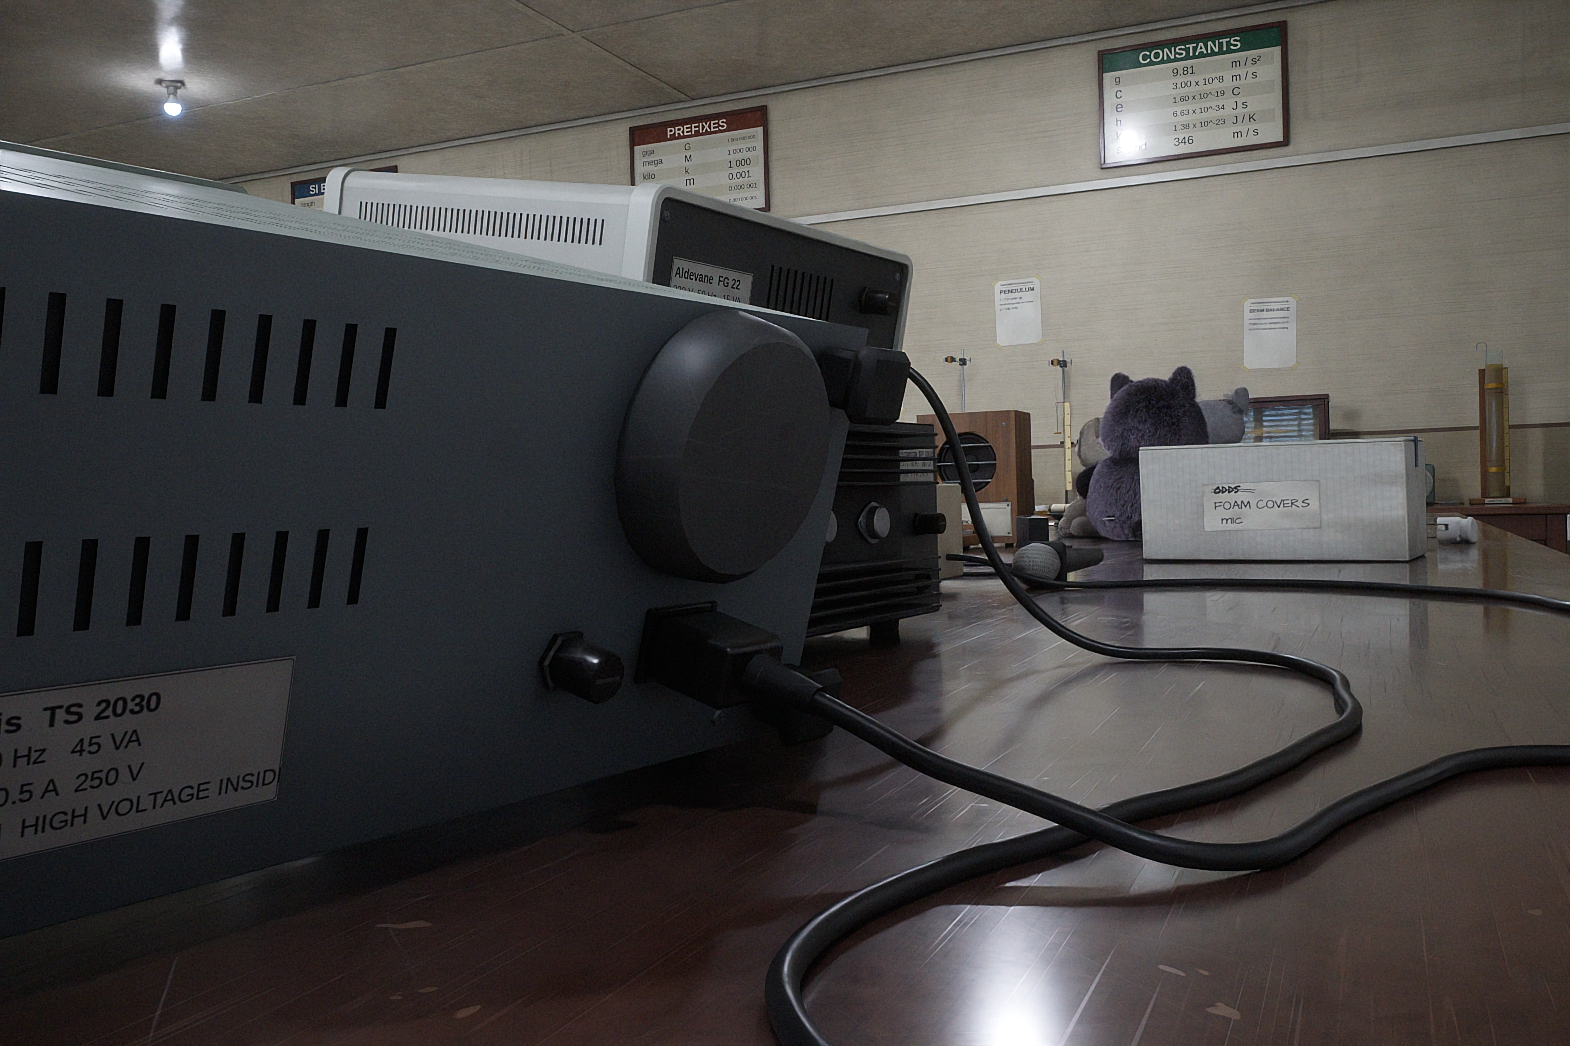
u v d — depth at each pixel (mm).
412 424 298
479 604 329
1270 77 5571
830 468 439
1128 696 576
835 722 360
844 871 320
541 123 6997
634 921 287
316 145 7292
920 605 828
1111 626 870
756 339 362
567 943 273
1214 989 238
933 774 341
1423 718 502
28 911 256
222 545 268
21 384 229
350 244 292
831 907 272
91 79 6085
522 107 6706
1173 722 509
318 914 298
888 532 834
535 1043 223
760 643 379
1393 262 5407
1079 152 5911
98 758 259
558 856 341
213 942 281
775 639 386
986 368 6112
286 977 258
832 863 327
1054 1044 217
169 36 5569
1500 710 514
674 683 379
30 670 244
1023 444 2224
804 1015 216
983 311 6110
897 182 6262
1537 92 5182
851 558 793
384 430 292
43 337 230
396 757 321
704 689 372
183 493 259
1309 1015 225
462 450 312
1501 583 1128
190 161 7546
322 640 294
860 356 403
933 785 411
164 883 278
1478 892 290
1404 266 5391
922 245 6220
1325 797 381
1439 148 5324
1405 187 5381
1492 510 4575
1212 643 760
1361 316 5462
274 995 249
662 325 355
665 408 348
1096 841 341
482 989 249
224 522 267
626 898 303
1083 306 5923
